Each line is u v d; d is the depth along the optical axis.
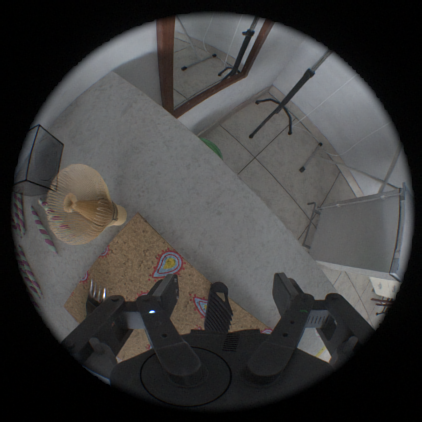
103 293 0.174
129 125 0.213
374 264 0.494
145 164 0.213
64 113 0.195
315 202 1.056
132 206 0.207
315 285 0.237
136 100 0.217
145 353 0.051
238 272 0.220
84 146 0.200
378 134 0.684
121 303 0.084
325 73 0.682
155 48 0.239
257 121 1.133
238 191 0.228
